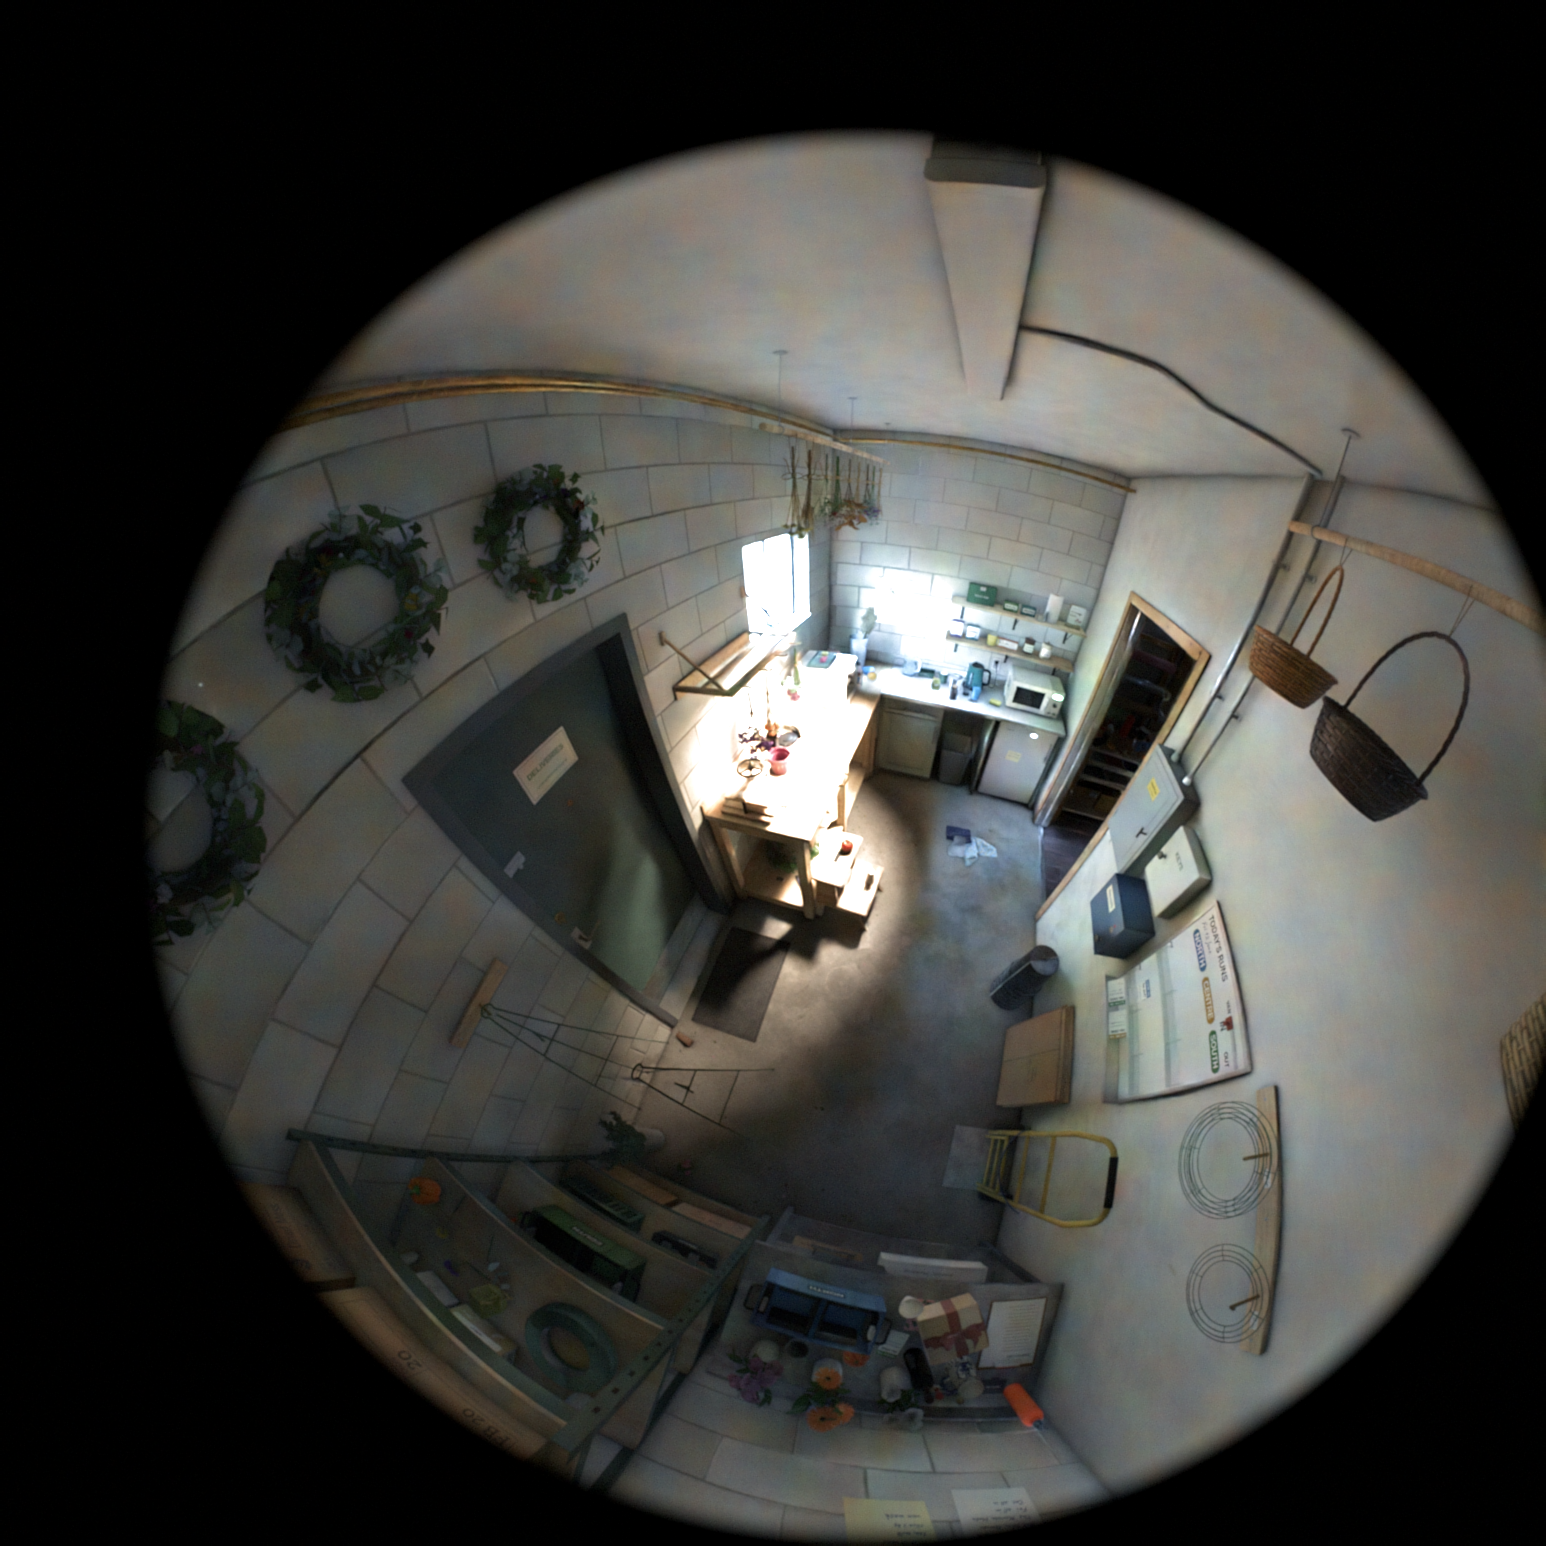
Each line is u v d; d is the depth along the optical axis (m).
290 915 0.246
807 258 0.186
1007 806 3.510
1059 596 2.377
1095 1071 1.336
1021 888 2.920
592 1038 1.349
